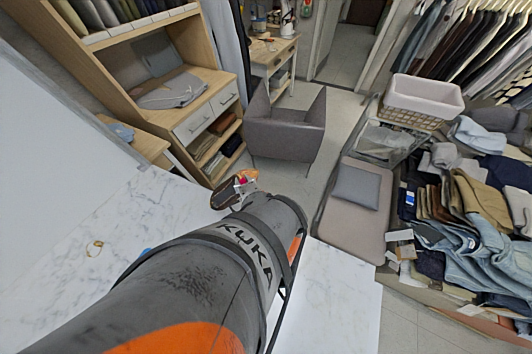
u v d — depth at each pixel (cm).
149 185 71.1
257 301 11.9
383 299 117.2
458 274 70.4
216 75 124.0
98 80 79.2
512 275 61.3
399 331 107.8
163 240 58.2
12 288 50.6
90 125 54.2
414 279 82.7
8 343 43.7
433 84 101.5
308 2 206.8
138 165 73.8
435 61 169.8
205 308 7.2
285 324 45.5
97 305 6.3
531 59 142.2
